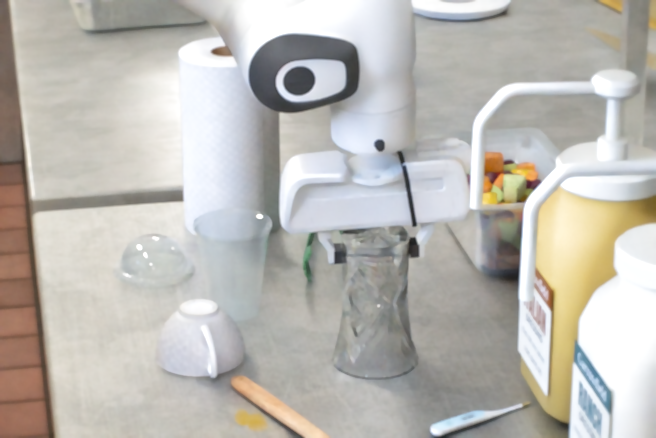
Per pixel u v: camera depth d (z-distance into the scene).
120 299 2.271
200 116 2.375
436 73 3.046
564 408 1.958
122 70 3.071
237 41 1.946
